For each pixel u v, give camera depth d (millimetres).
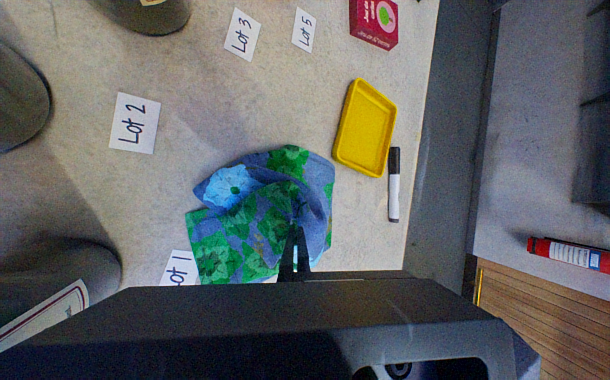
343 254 252
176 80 157
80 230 133
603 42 1393
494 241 1756
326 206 219
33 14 120
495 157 1870
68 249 115
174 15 141
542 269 1459
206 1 166
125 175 144
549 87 1610
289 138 209
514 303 1592
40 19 121
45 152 124
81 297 105
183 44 159
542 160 1568
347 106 229
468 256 1964
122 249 144
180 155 160
